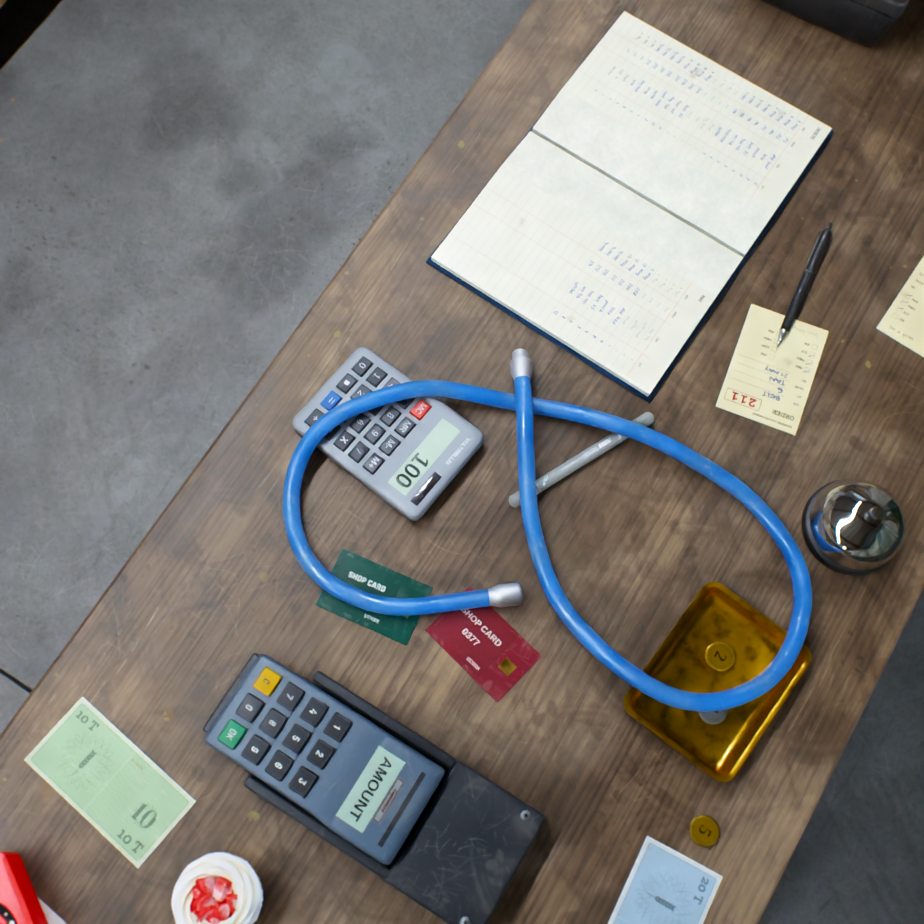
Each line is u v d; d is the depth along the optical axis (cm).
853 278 94.6
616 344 91.2
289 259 196.1
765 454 89.6
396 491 86.5
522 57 101.1
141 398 187.8
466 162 97.6
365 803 75.5
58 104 205.4
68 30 210.4
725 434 90.1
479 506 88.0
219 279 194.8
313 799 77.2
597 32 102.0
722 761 82.0
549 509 88.0
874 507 82.0
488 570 86.5
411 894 75.9
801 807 81.3
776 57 101.4
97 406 187.3
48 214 198.4
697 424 90.4
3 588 177.6
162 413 187.0
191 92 206.5
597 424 88.2
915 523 88.0
